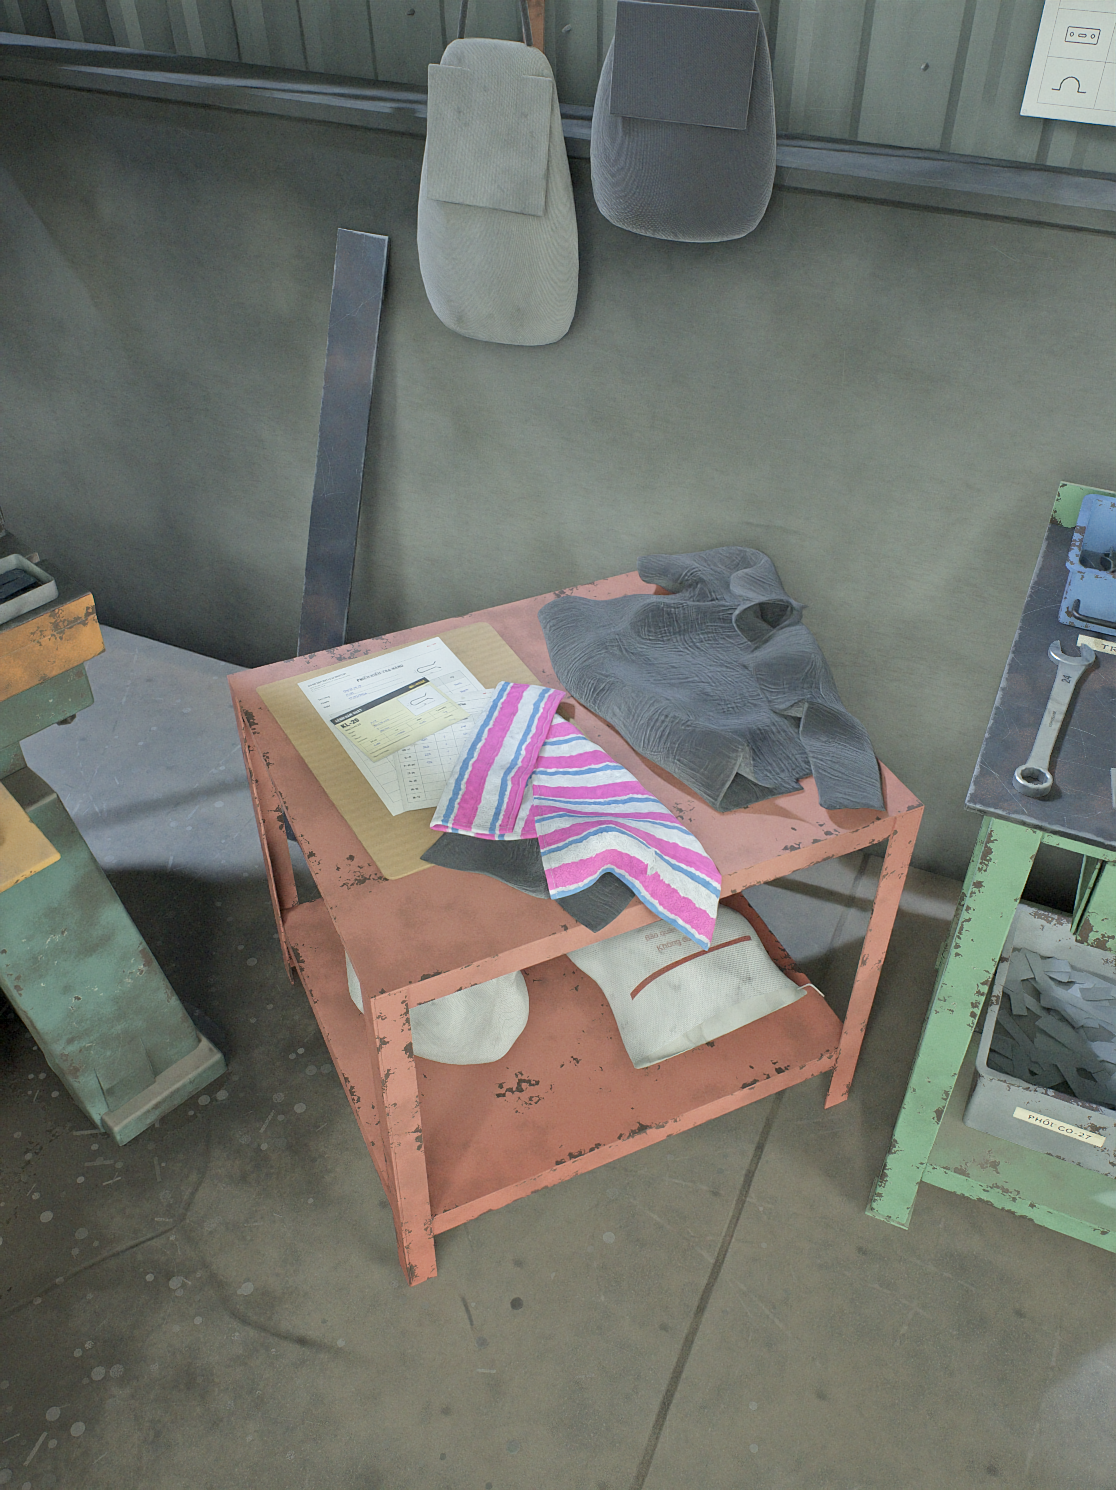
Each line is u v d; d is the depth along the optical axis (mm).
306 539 2450
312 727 1647
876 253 1701
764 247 1757
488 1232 1779
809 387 1851
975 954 1431
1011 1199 1659
